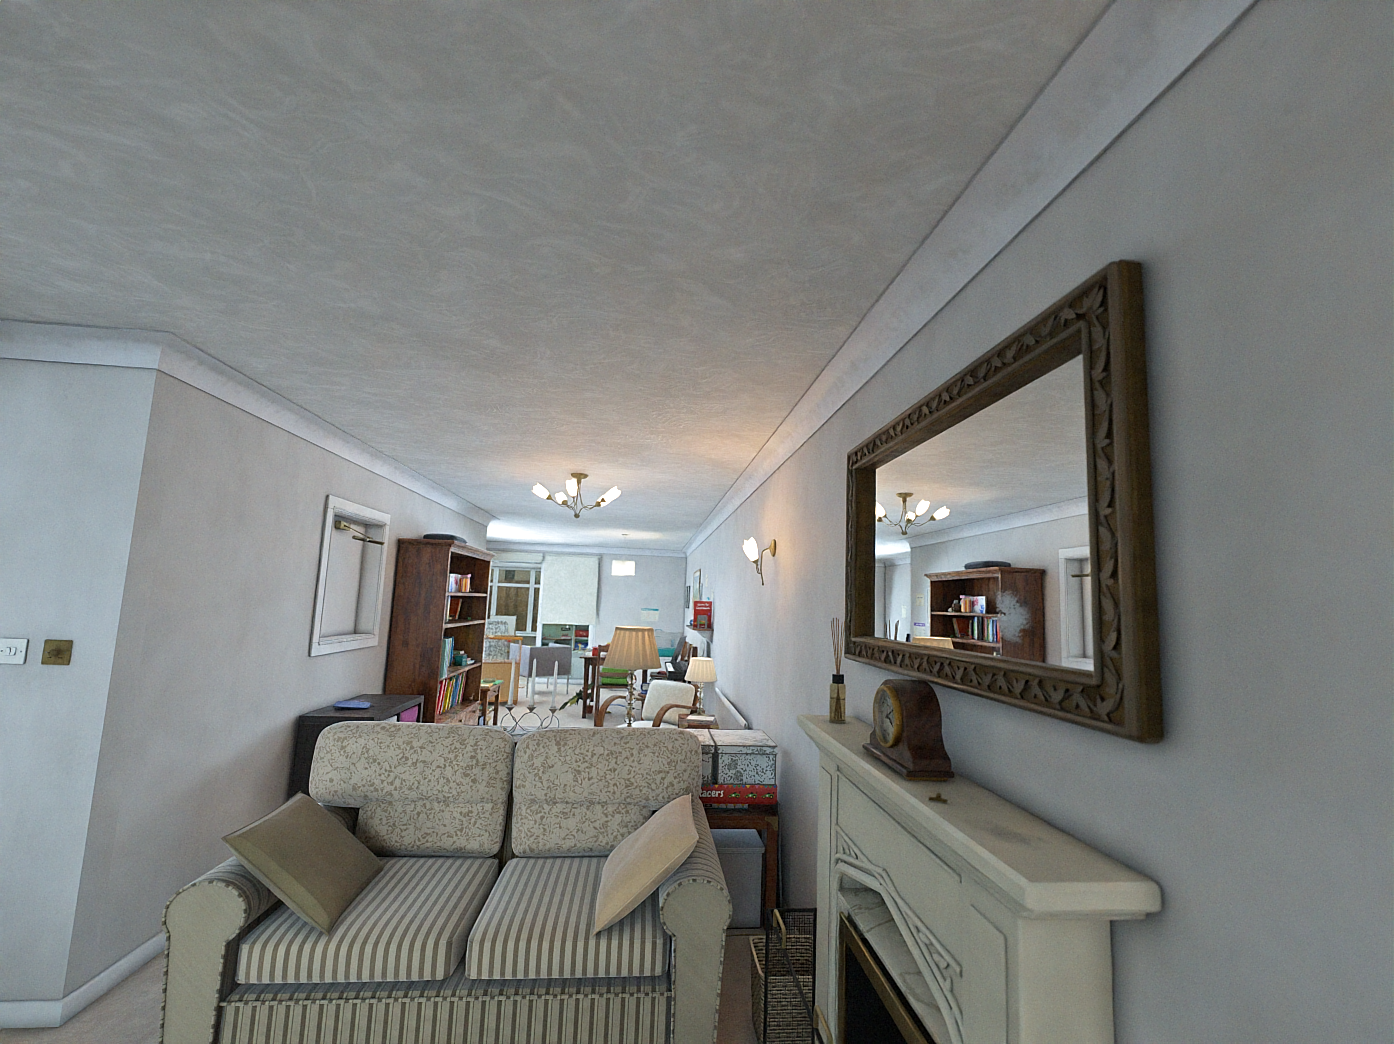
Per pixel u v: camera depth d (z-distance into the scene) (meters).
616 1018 1.790
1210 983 0.760
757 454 3.557
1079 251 1.066
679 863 1.890
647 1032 1.795
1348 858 0.621
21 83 1.095
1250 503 0.741
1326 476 0.659
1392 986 0.580
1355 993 0.609
